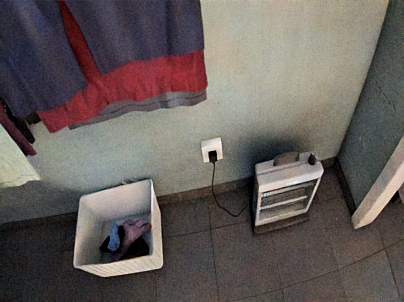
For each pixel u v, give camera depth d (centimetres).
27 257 117.3
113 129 86.1
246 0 60.7
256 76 79.3
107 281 108.4
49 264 114.5
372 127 84.9
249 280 102.6
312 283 97.5
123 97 50.3
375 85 78.7
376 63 75.6
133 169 103.9
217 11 62.1
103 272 102.1
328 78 82.9
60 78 37.7
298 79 82.0
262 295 98.5
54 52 34.6
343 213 111.1
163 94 62.9
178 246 114.5
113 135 88.2
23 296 105.1
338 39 71.4
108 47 35.8
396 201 107.2
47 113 49.4
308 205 105.7
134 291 105.1
